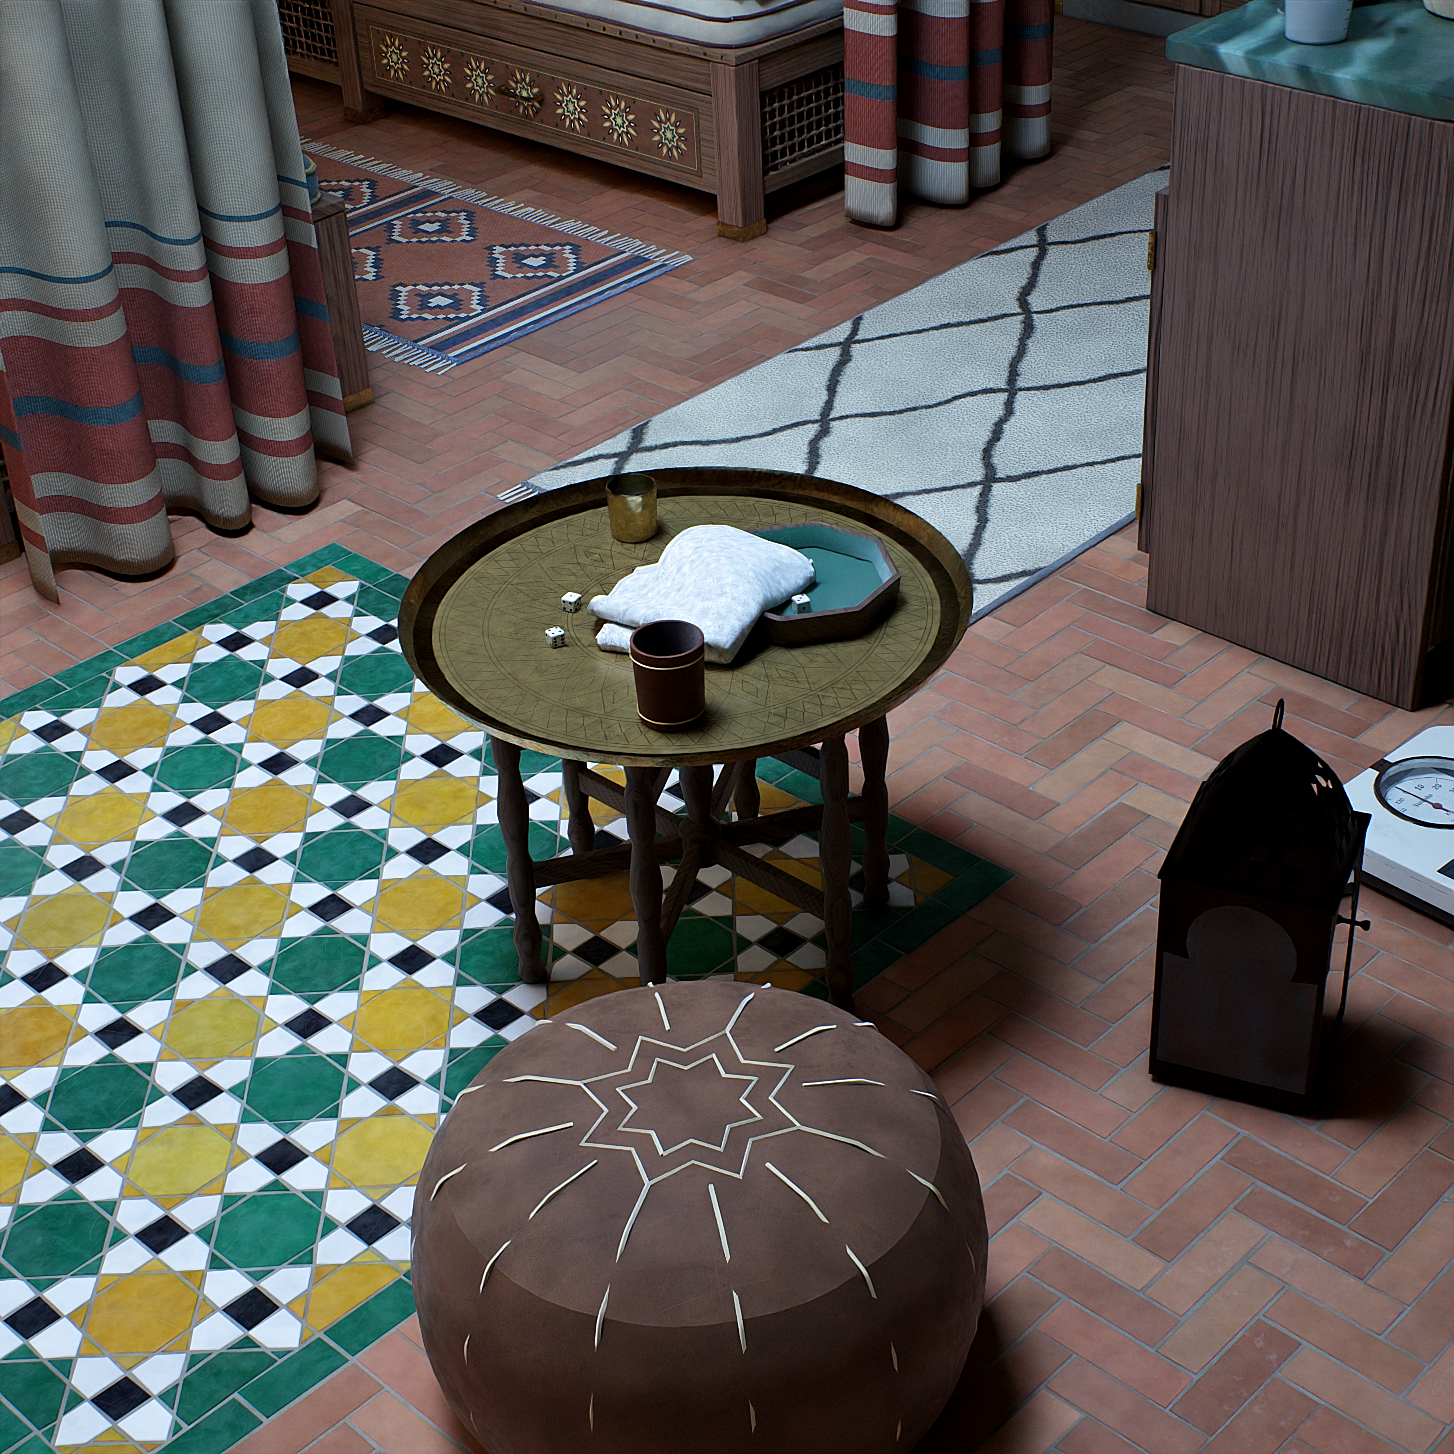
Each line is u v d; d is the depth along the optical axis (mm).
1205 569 3208
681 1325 1877
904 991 2643
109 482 3420
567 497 2711
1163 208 3004
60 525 3513
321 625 3384
